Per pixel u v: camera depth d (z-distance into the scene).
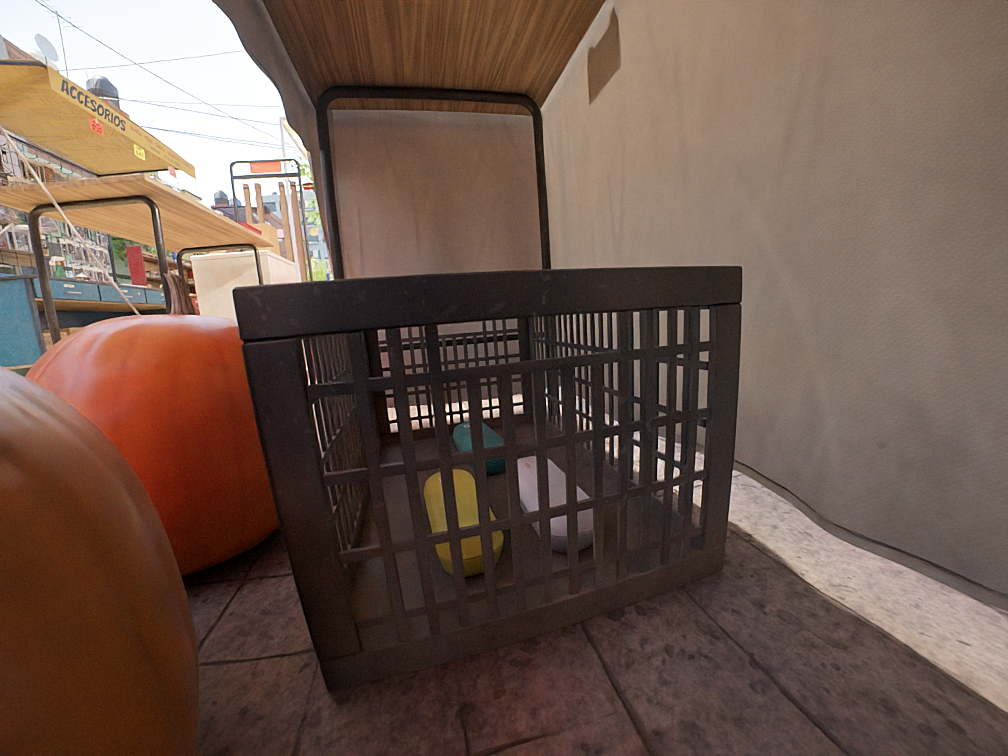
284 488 0.188
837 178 0.241
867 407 0.238
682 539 0.277
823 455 0.275
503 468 0.521
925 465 0.206
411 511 0.211
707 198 0.381
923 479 0.207
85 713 0.077
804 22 0.241
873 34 0.201
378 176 0.732
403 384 0.199
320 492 0.194
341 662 0.213
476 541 0.306
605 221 0.586
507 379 0.215
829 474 0.269
